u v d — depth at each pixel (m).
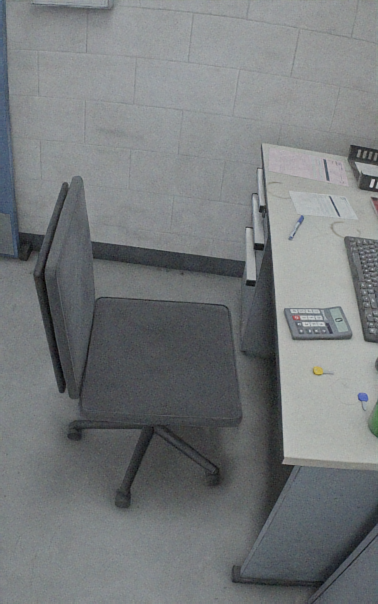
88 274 1.474
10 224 2.403
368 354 1.196
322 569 1.357
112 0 1.812
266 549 1.283
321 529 1.191
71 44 1.952
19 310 2.264
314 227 1.603
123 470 1.717
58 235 1.180
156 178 2.294
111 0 1.796
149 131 2.160
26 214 2.473
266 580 1.418
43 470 1.681
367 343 1.224
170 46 1.928
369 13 1.756
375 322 1.255
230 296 2.467
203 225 2.419
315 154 2.028
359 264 1.439
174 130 2.147
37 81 2.059
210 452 1.804
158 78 2.014
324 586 1.246
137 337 1.557
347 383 1.121
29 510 1.560
